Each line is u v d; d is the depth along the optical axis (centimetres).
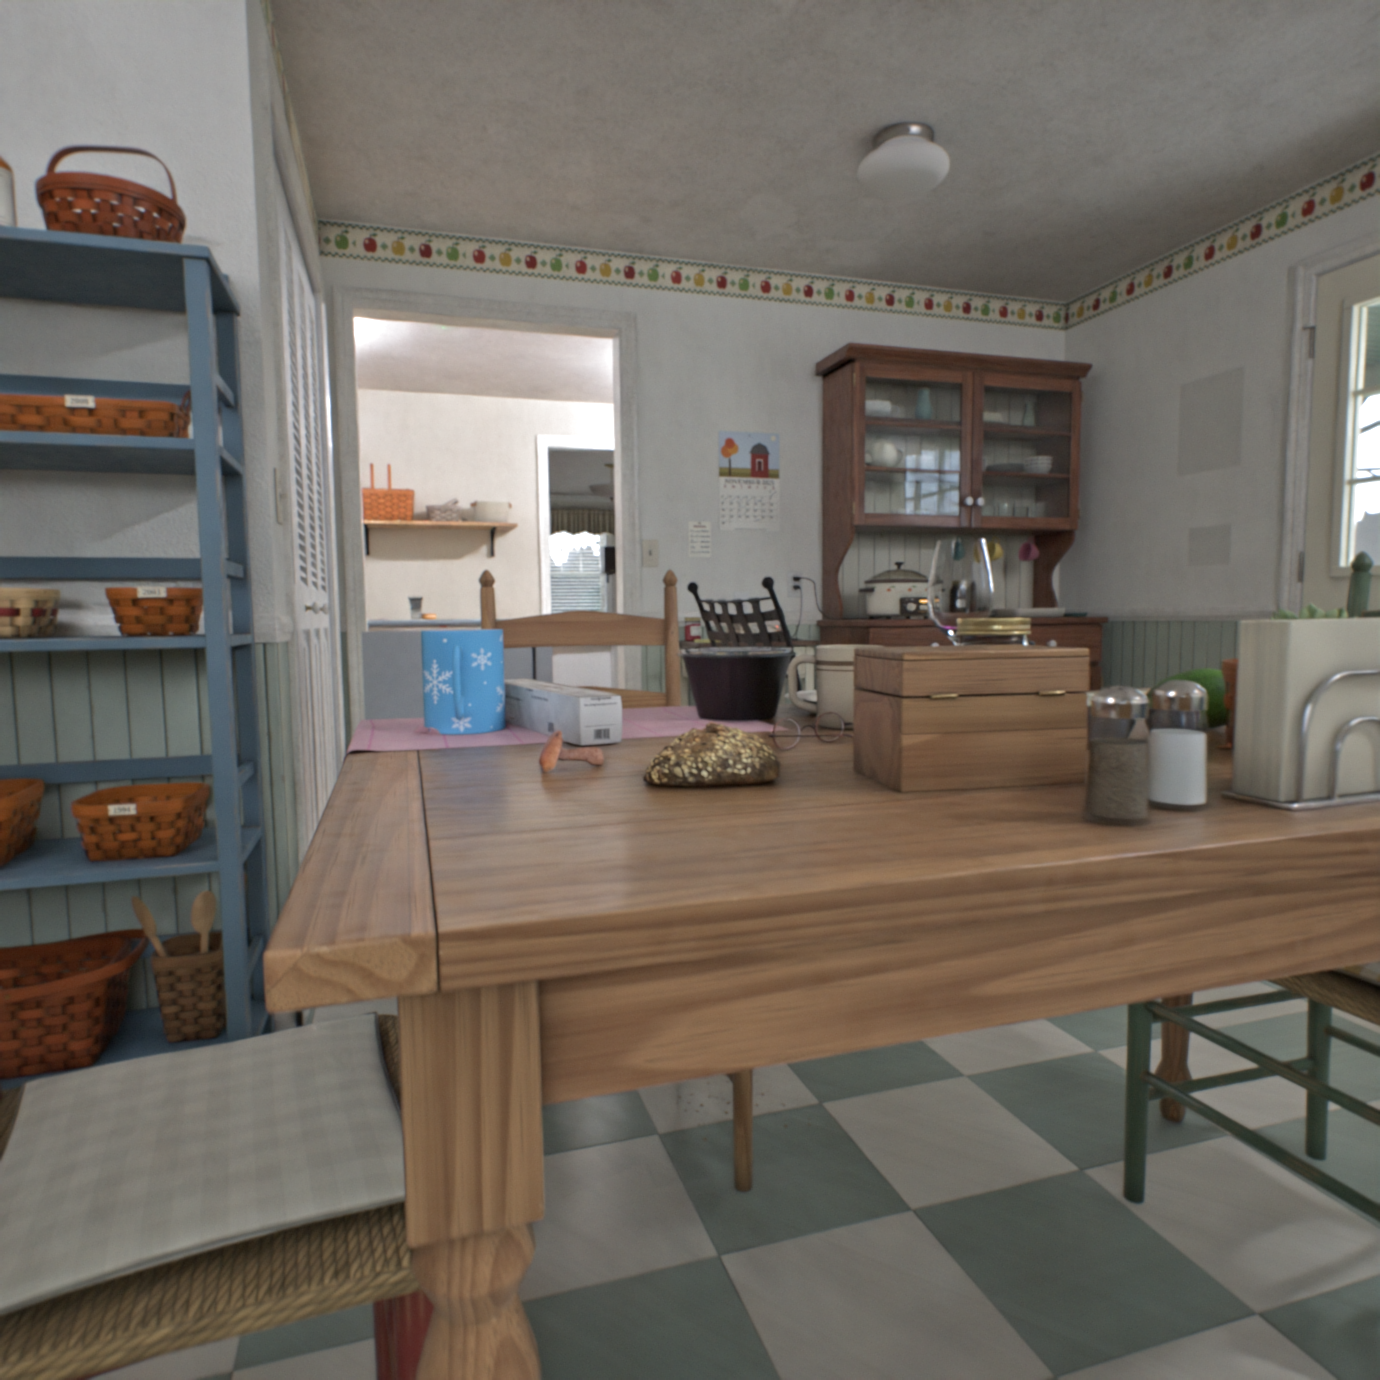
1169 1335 108.7
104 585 172.6
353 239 330.5
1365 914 64.7
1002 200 318.8
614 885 45.0
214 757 152.4
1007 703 68.3
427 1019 42.8
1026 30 225.7
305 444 266.7
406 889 44.7
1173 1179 138.5
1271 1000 137.6
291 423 233.4
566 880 45.9
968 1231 127.4
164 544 175.0
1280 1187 136.3
